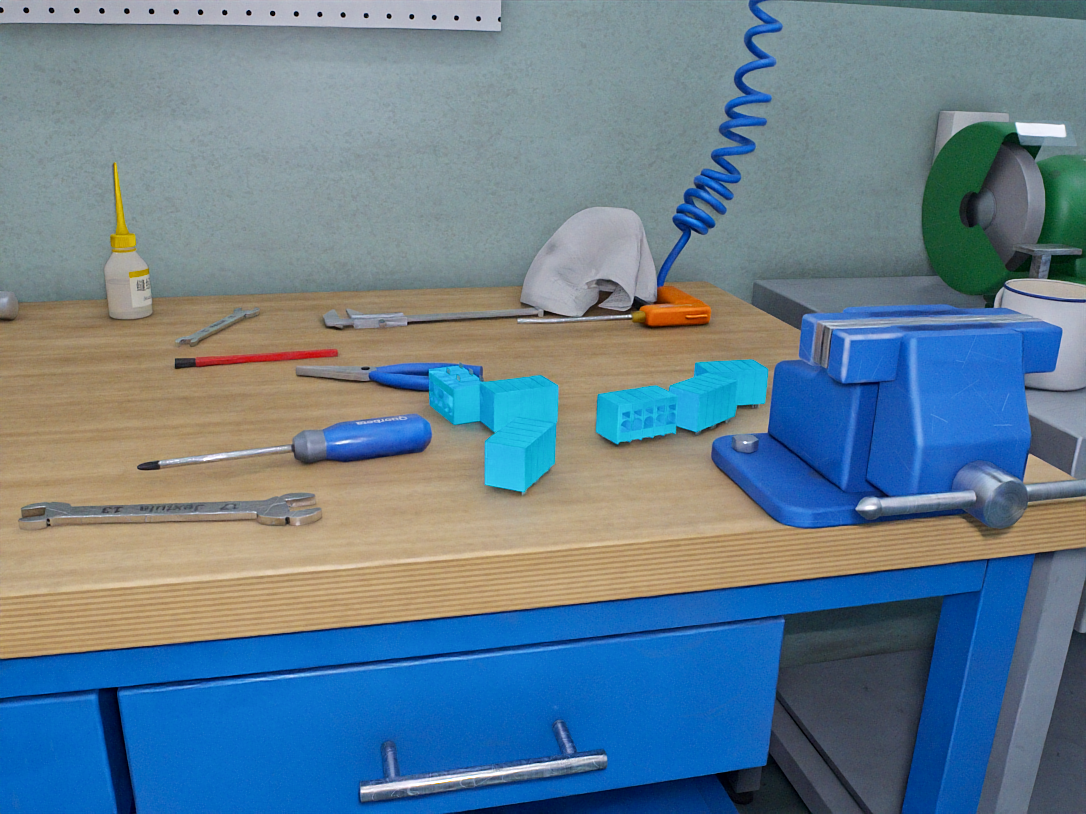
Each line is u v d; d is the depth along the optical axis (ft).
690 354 3.105
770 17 3.649
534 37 3.786
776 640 2.142
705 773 2.223
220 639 1.827
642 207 4.113
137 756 1.875
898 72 4.178
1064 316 2.736
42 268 3.645
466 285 4.049
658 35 3.893
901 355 1.754
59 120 3.494
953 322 1.841
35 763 1.830
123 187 3.620
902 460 1.769
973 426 1.749
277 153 3.709
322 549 1.800
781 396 2.204
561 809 3.932
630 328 3.402
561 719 2.078
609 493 2.069
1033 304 2.770
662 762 2.182
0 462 2.149
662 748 2.168
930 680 2.442
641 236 3.647
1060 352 2.770
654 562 1.896
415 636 1.921
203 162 3.658
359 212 3.853
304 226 3.821
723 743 2.205
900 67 4.172
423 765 2.035
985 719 2.372
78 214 3.614
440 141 3.835
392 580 1.778
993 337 1.765
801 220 4.300
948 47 4.192
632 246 3.618
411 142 3.811
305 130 3.705
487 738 2.050
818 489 1.994
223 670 1.850
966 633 2.293
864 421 1.933
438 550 1.808
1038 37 4.274
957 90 4.268
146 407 2.518
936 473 1.747
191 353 2.997
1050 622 2.769
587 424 2.470
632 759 2.159
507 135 3.887
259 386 2.703
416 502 2.005
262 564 1.740
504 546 1.829
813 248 4.358
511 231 4.018
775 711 4.637
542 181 3.980
